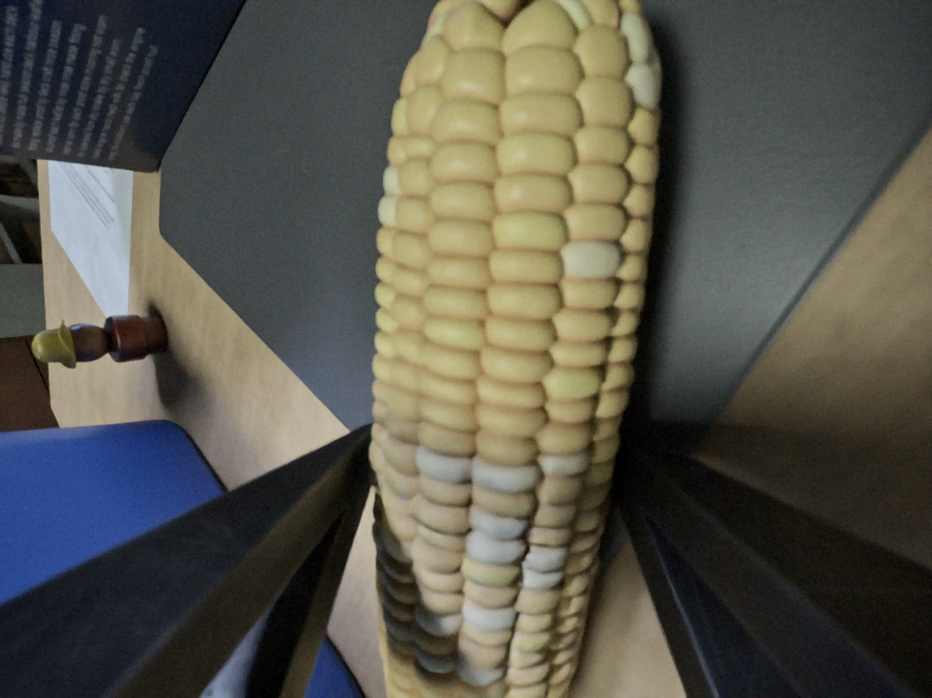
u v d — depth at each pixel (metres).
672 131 0.083
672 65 0.082
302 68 0.147
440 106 0.061
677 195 0.084
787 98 0.073
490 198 0.059
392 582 0.082
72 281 0.373
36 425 1.068
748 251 0.079
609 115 0.058
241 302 0.196
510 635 0.077
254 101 0.167
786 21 0.071
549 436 0.066
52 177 0.364
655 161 0.065
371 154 0.133
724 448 0.087
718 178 0.080
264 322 0.186
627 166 0.063
